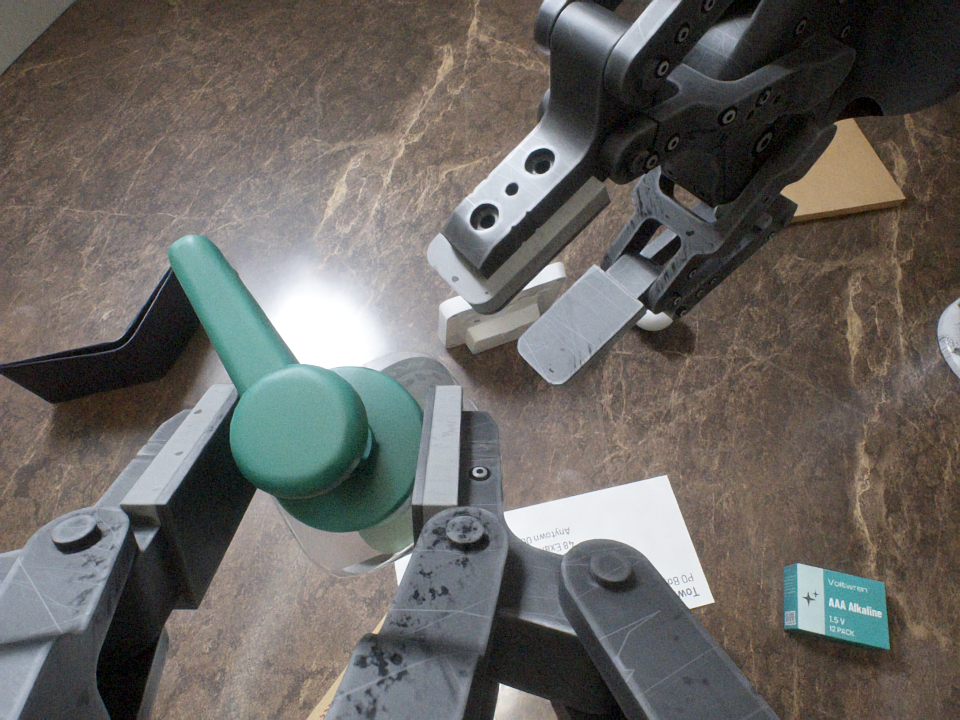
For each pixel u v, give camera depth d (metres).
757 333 0.583
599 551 0.075
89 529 0.077
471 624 0.067
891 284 0.611
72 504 0.502
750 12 0.131
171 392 0.549
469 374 0.560
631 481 0.516
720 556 0.489
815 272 0.617
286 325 0.582
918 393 0.556
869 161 0.671
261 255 0.619
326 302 0.594
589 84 0.110
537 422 0.539
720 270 0.200
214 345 0.100
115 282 0.602
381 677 0.056
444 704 0.054
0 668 0.056
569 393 0.553
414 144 0.692
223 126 0.701
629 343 0.577
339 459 0.093
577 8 0.108
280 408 0.095
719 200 0.166
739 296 0.602
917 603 0.474
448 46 0.770
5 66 0.739
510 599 0.076
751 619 0.468
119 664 0.083
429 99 0.725
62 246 0.621
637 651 0.065
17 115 0.706
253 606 0.468
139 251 0.620
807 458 0.527
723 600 0.474
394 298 0.597
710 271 0.199
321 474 0.092
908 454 0.530
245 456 0.093
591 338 0.184
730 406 0.548
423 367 0.189
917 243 0.635
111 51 0.759
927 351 0.576
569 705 0.078
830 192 0.650
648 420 0.541
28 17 0.750
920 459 0.528
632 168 0.120
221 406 0.108
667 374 0.562
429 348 0.572
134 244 0.624
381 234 0.633
